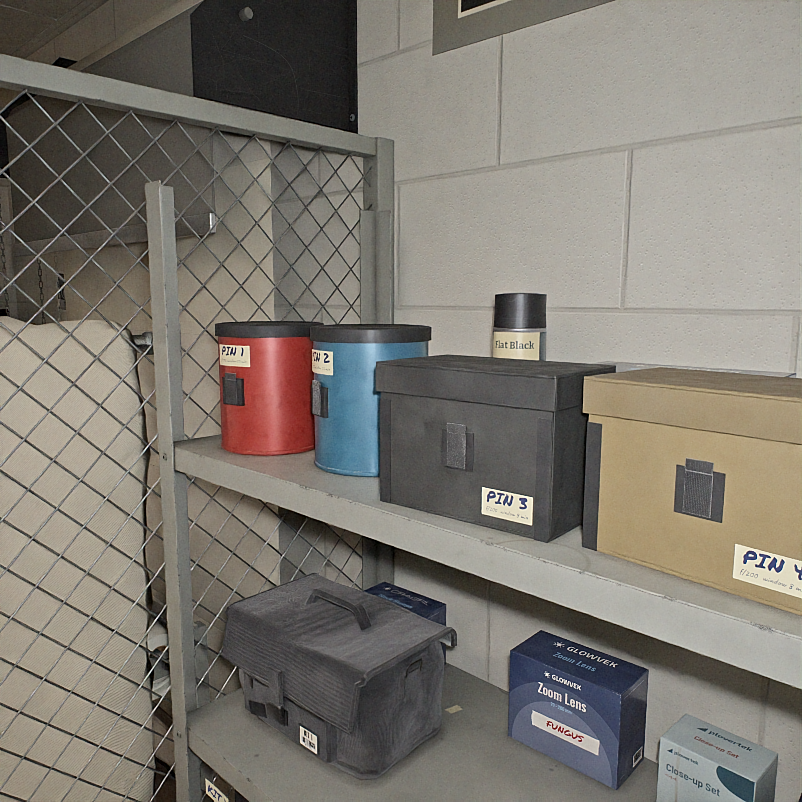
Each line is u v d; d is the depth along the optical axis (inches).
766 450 16.20
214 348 51.36
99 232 52.80
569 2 35.45
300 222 52.60
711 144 31.46
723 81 30.83
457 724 36.55
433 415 22.99
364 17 45.71
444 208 42.68
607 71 34.51
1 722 33.28
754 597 16.74
